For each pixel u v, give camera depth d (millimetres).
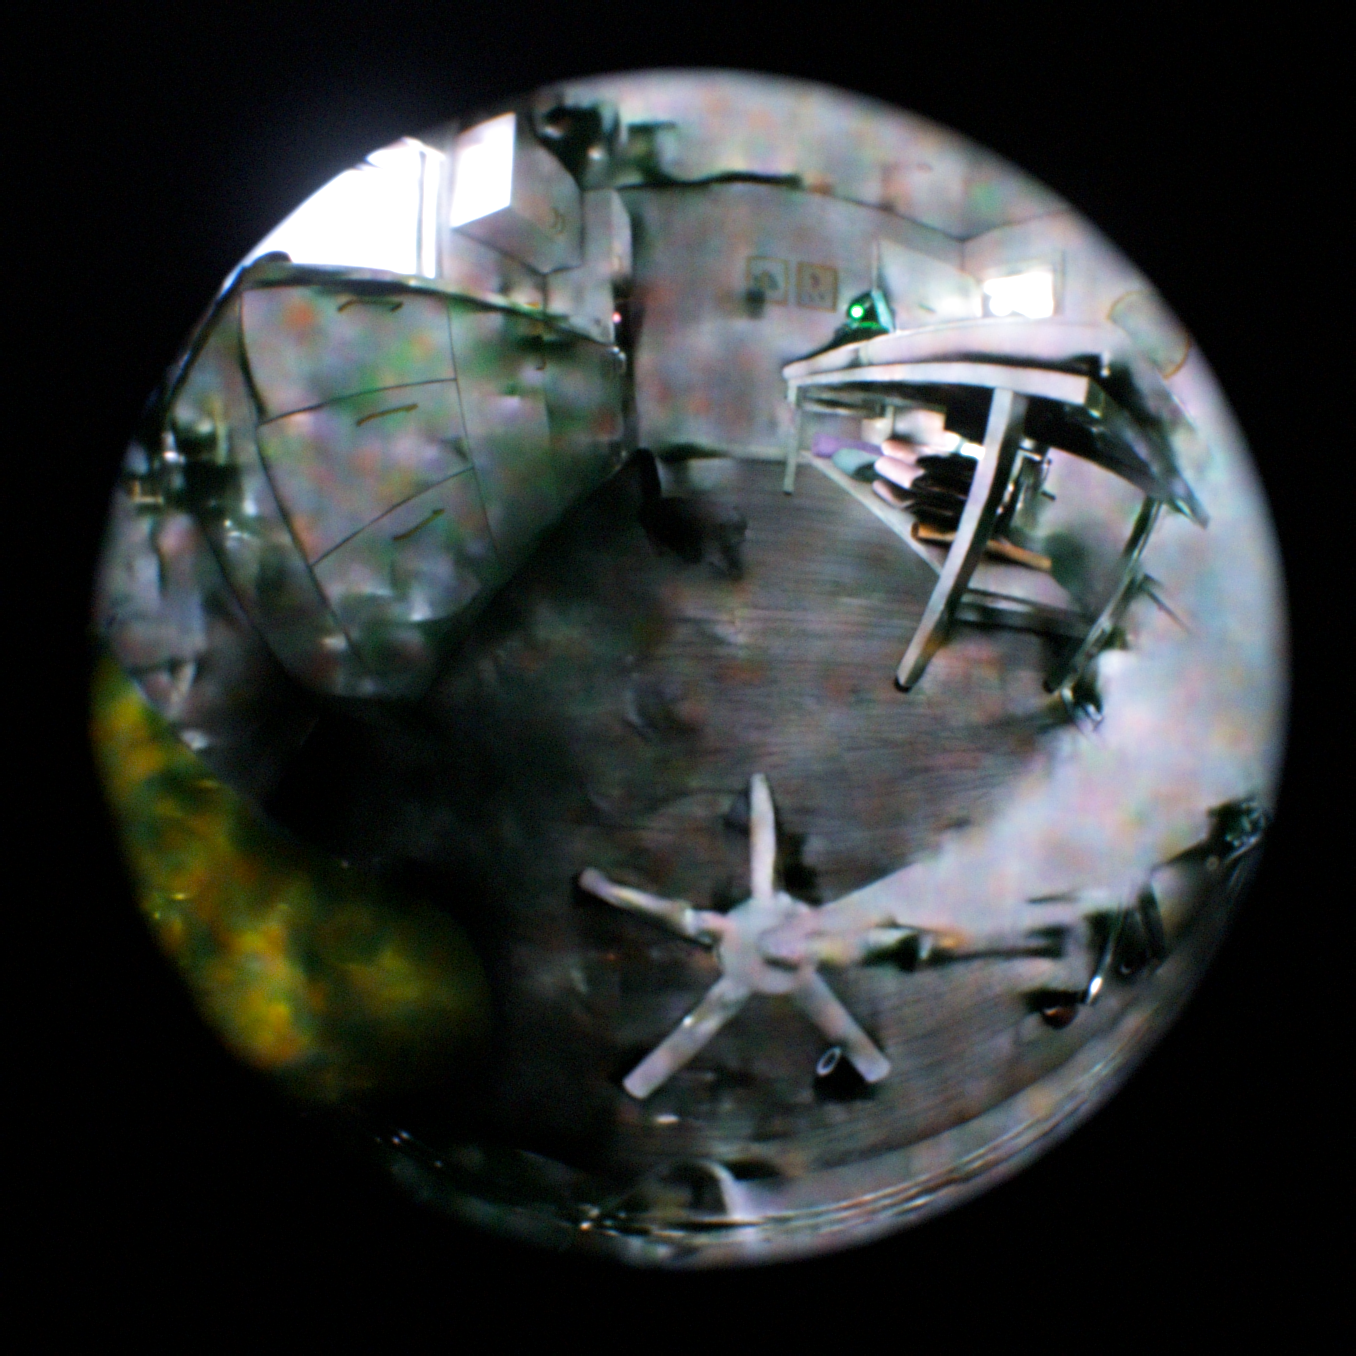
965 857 57
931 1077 160
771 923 269
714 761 552
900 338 403
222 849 59
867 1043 178
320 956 92
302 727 521
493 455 719
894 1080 174
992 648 765
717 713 625
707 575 993
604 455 1640
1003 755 517
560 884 401
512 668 713
